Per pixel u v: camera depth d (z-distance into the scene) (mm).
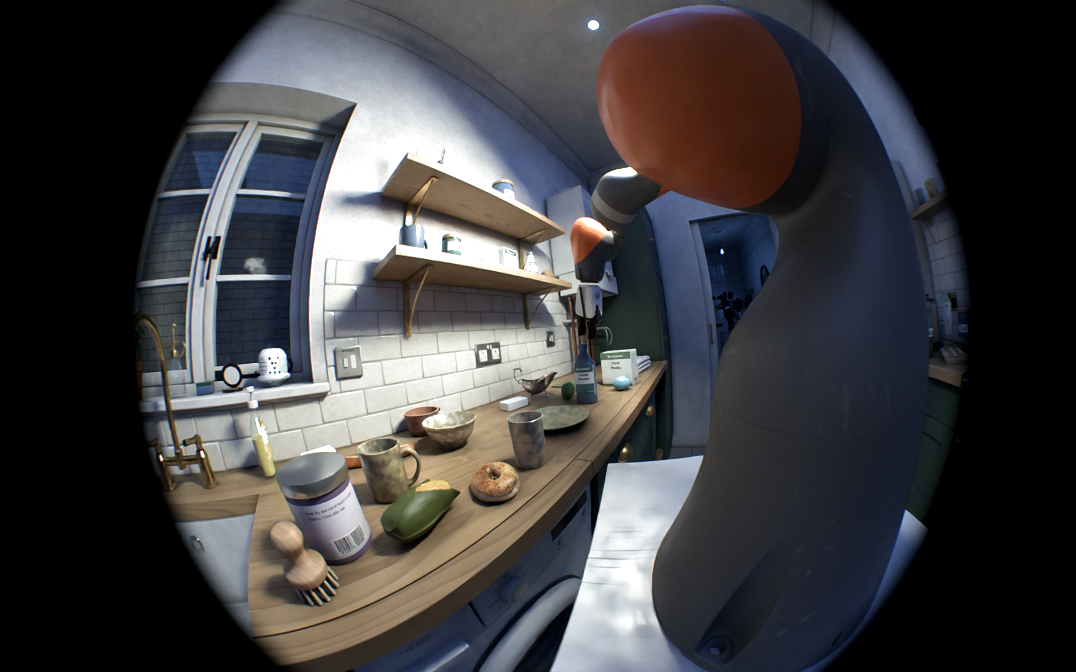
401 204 709
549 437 591
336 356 502
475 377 963
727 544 75
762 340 90
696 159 94
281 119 257
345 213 527
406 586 139
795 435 60
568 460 458
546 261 1521
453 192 736
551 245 1565
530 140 1496
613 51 77
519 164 1357
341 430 486
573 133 1662
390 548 190
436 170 595
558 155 1844
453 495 306
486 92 1065
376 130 565
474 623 176
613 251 763
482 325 1025
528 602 285
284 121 275
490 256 1104
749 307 126
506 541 238
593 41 763
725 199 118
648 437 997
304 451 369
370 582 123
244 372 306
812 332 62
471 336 968
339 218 511
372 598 103
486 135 1101
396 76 561
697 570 84
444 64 757
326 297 489
